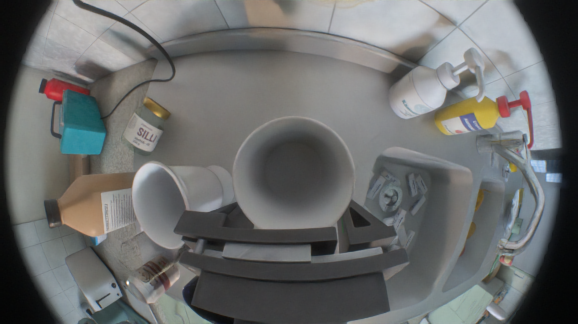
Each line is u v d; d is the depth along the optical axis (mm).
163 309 301
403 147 210
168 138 238
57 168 186
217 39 197
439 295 189
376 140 214
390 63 182
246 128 228
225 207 105
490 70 65
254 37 193
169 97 239
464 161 196
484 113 90
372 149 214
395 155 274
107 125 259
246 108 228
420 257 302
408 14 91
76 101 163
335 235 62
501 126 133
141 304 238
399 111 197
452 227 227
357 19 134
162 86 242
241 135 228
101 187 112
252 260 60
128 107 250
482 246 204
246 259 60
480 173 188
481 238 225
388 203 377
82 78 217
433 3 56
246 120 228
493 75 66
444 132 195
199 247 67
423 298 201
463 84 138
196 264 55
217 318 167
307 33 177
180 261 55
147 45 194
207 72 234
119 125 253
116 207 133
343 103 218
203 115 233
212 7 137
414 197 357
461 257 290
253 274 52
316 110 221
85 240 293
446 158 201
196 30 183
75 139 152
